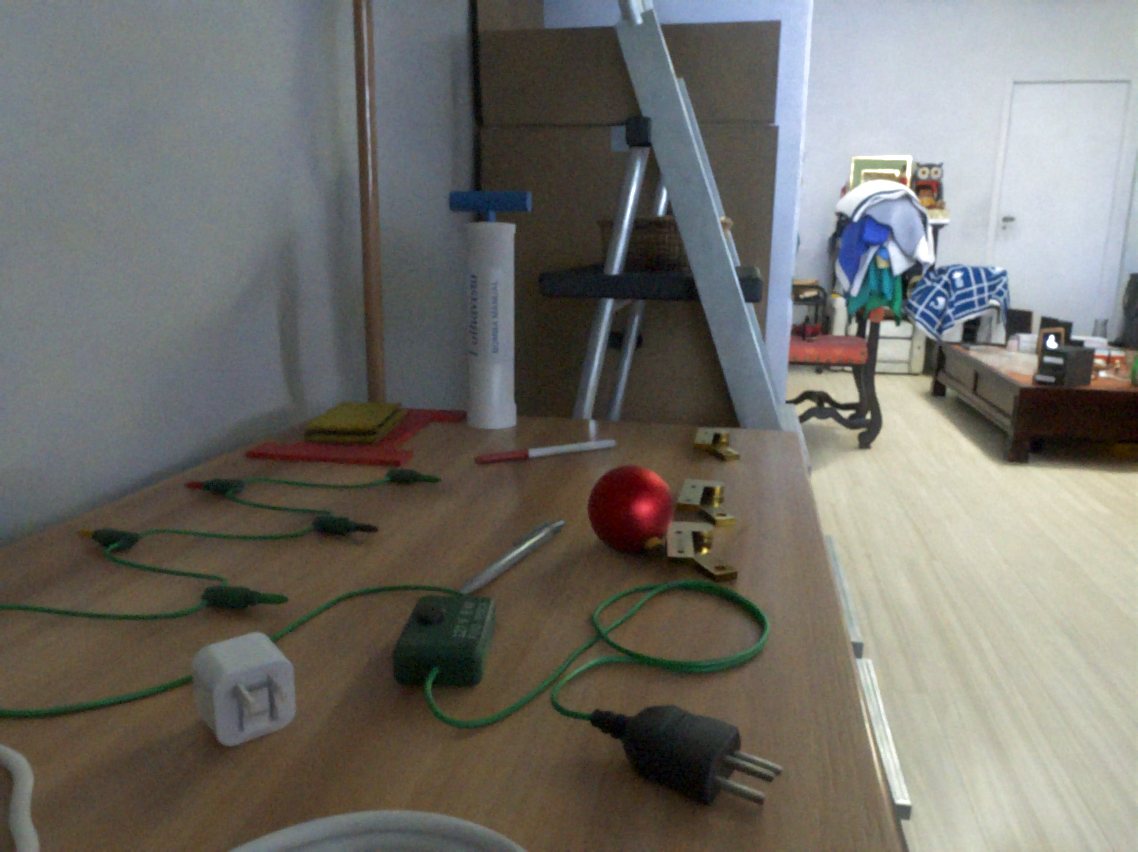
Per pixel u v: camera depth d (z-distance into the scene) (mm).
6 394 572
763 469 749
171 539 560
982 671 1816
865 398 4075
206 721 339
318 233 980
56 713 354
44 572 502
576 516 618
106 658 402
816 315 6271
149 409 715
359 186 1014
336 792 309
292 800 304
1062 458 3622
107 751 330
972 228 6463
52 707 360
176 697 370
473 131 1499
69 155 613
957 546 2561
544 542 557
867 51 6355
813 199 6670
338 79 1004
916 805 1380
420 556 537
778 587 496
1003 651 1905
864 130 6481
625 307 1485
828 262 6751
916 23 6243
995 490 3143
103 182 648
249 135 833
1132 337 6024
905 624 2036
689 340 1474
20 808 287
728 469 748
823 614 461
